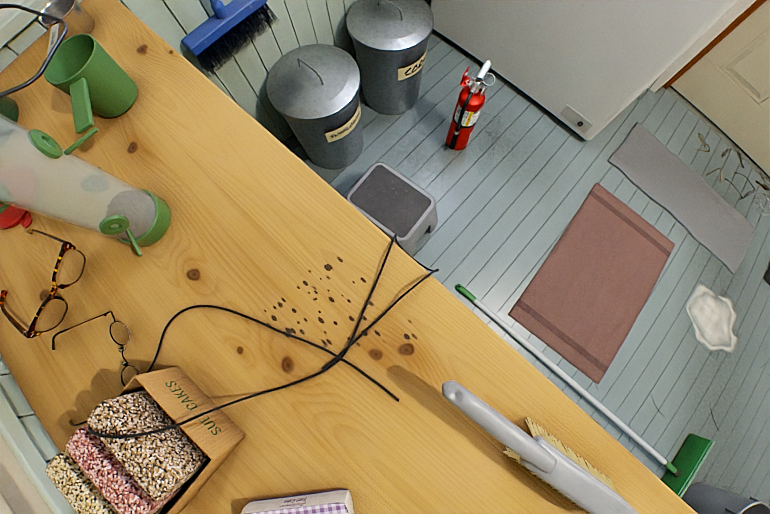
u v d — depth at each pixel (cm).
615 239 127.1
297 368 35.4
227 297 37.0
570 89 118.8
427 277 37.1
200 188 39.8
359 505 32.4
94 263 37.6
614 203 130.5
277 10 86.6
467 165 134.1
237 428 33.5
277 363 35.5
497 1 110.4
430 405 34.7
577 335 119.0
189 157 40.7
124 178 40.1
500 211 130.0
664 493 32.3
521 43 118.2
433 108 139.8
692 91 137.7
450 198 131.0
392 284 37.4
